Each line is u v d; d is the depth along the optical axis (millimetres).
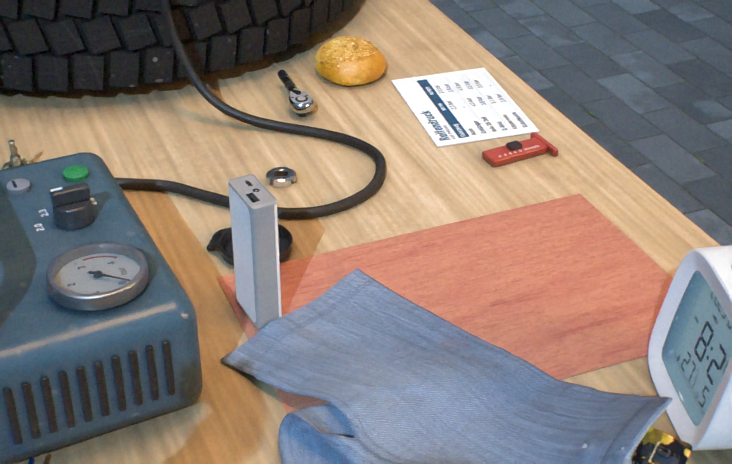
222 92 1217
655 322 890
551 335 877
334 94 1212
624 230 996
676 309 814
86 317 747
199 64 1195
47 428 751
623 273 942
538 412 797
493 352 851
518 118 1162
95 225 836
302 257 965
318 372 823
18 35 1141
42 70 1161
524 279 936
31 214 848
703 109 2788
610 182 1062
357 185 1061
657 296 917
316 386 805
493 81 1231
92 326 741
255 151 1114
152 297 764
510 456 762
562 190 1051
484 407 797
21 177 892
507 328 884
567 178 1068
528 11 3286
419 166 1088
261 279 859
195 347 776
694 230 995
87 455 778
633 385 832
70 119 1169
